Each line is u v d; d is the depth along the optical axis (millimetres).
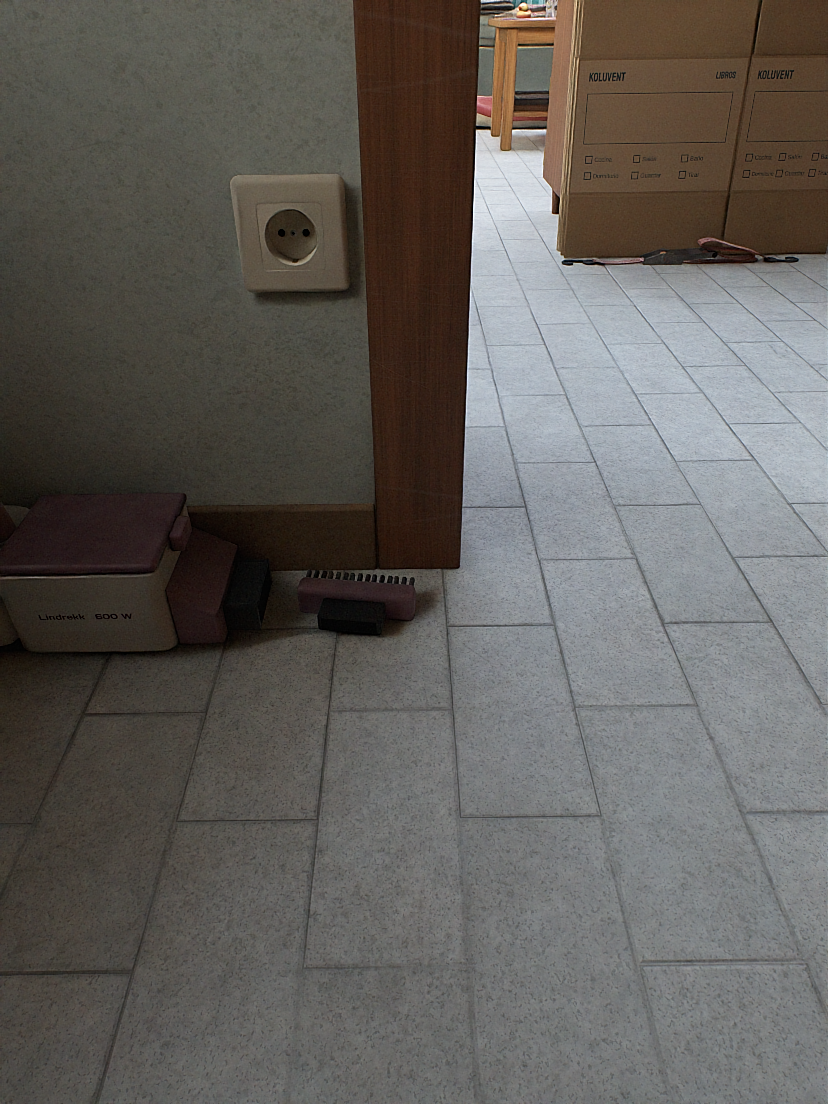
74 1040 411
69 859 499
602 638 668
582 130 1555
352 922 463
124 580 592
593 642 664
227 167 545
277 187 545
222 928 461
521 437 981
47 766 561
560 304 1416
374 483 705
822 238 1660
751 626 679
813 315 1350
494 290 1490
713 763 557
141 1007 425
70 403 654
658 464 919
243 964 443
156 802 534
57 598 603
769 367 1160
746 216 1633
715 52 1495
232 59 506
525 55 3535
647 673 632
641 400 1068
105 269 587
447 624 685
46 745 577
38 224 567
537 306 1408
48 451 682
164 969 441
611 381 1124
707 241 1600
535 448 956
